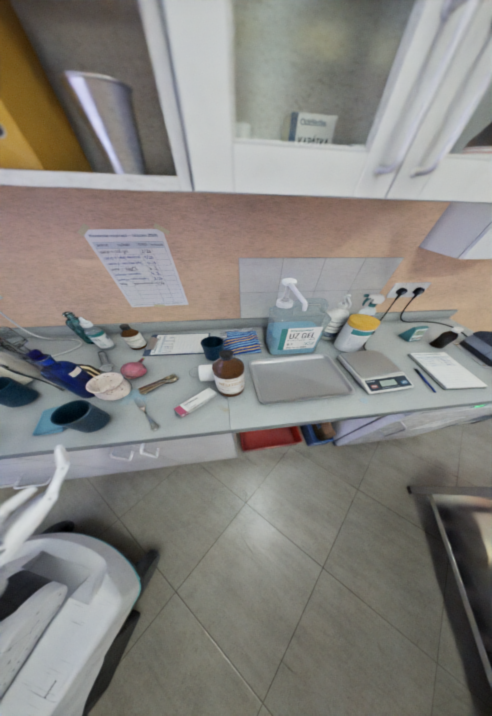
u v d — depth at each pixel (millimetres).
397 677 691
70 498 1047
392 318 985
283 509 1041
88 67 326
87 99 237
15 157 254
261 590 829
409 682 684
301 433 1367
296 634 750
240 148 250
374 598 823
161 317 811
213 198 502
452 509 929
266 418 555
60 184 268
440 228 613
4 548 231
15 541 237
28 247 542
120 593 612
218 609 789
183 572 861
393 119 245
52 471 786
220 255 627
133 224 528
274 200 522
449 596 834
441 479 1175
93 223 515
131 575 695
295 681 679
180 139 248
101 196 472
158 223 533
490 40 206
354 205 555
